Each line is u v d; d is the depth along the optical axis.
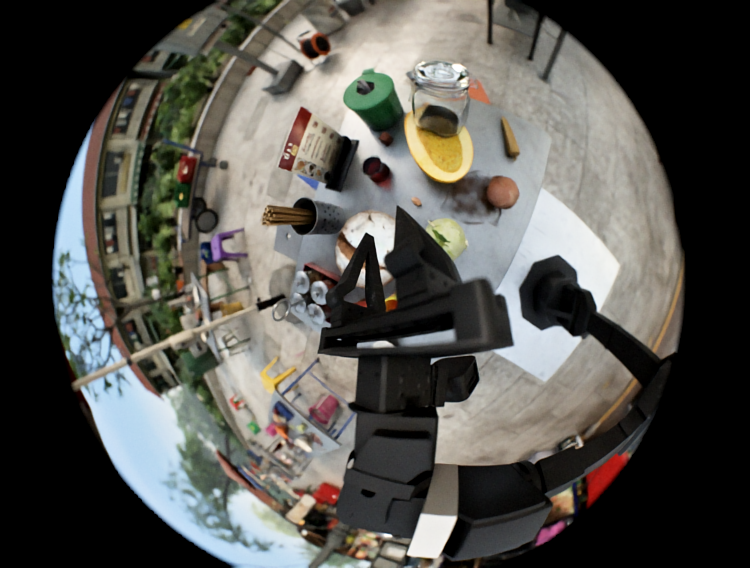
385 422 0.078
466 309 0.059
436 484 0.055
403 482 0.050
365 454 0.062
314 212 0.446
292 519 2.051
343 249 0.441
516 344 0.404
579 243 0.272
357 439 0.077
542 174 0.263
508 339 0.059
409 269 0.087
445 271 0.110
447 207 0.388
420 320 0.078
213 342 1.436
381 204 0.452
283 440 1.189
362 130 0.420
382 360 0.094
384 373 0.090
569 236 0.286
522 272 0.370
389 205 0.444
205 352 2.965
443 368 0.118
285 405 0.974
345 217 0.502
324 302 0.490
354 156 0.449
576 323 0.205
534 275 0.349
